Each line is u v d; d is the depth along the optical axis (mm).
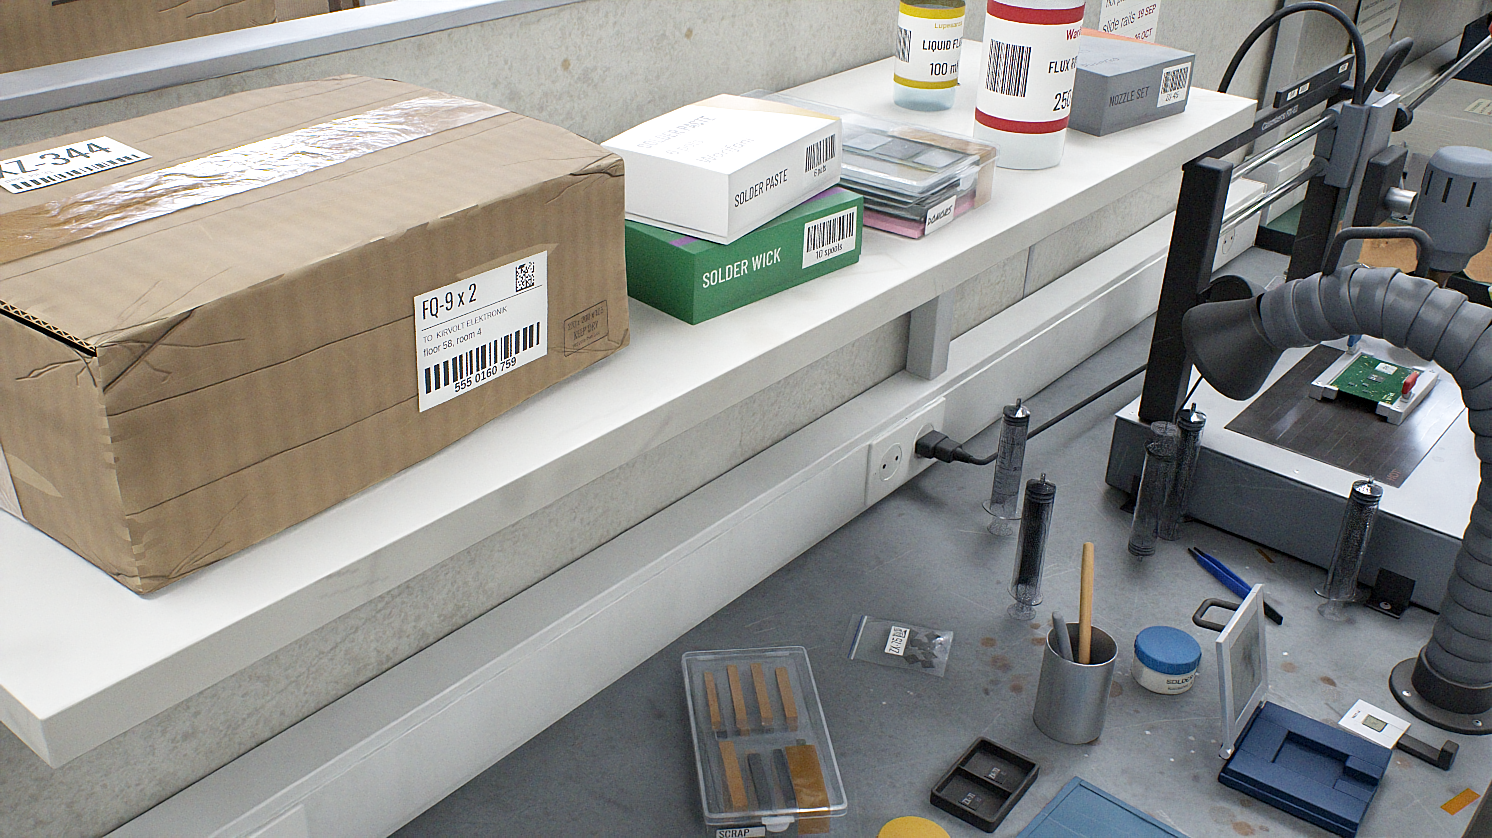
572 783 1003
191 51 723
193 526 499
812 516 1251
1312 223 1524
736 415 1203
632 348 687
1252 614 1027
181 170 586
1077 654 1077
